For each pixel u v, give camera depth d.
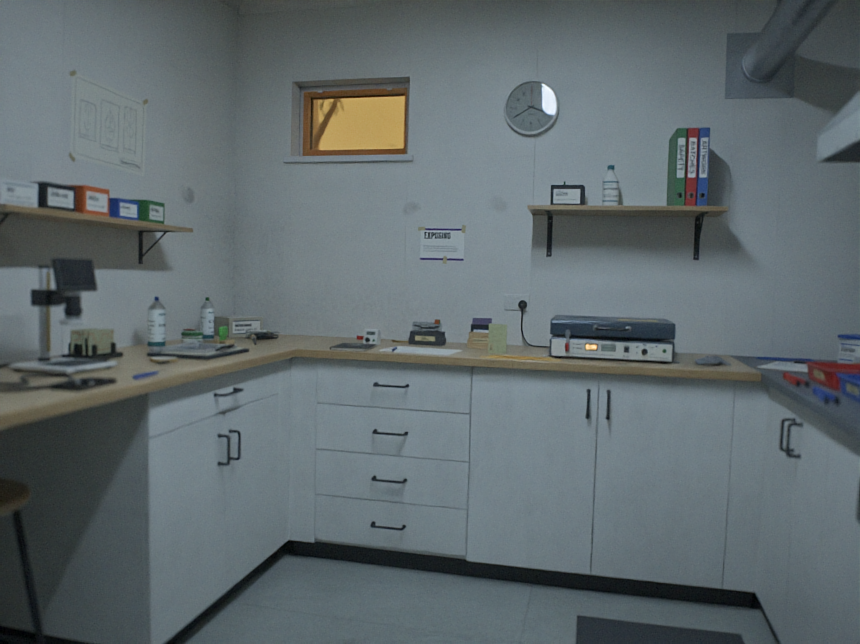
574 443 2.641
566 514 2.661
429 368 2.753
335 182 3.417
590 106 3.129
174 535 2.102
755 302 3.016
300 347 2.898
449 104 3.271
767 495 2.428
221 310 3.459
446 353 2.813
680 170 2.815
